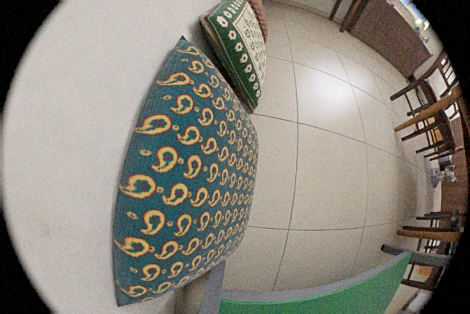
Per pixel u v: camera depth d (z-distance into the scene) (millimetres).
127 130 144
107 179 119
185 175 153
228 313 191
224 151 219
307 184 488
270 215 464
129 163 126
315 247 430
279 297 219
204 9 209
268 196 480
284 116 550
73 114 61
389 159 510
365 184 482
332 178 491
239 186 289
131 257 101
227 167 233
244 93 450
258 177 495
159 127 135
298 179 492
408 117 608
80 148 77
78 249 60
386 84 680
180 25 166
